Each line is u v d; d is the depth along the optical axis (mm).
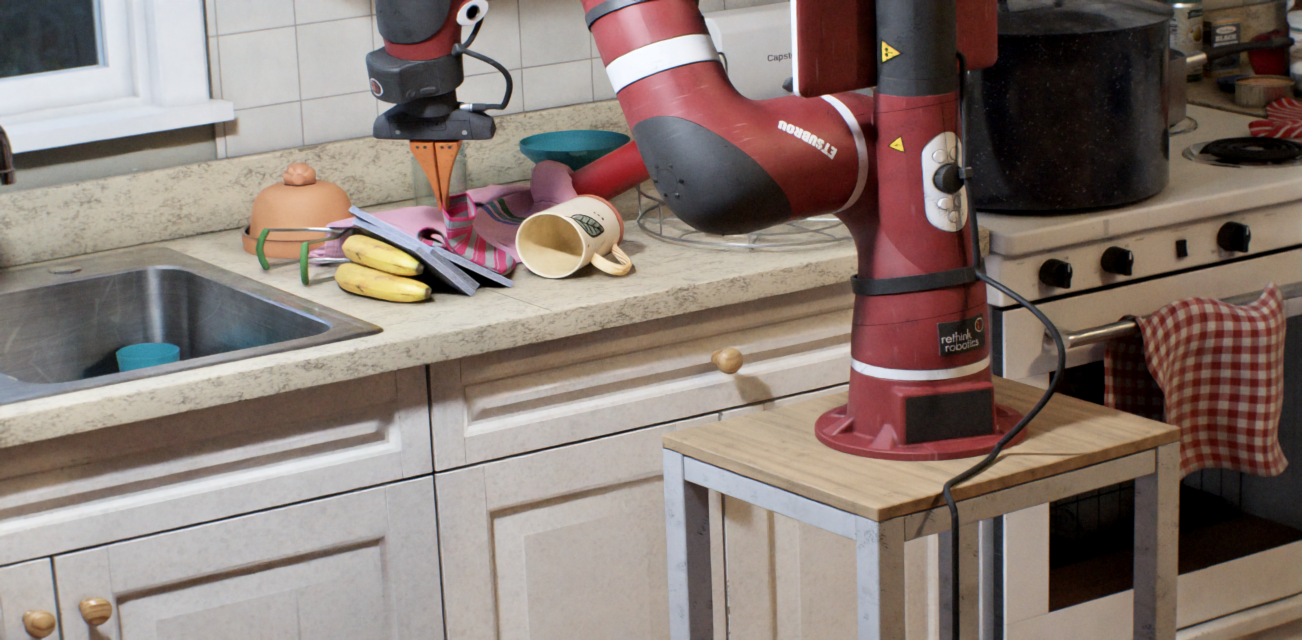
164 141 3907
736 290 3653
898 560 2986
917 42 3032
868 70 3064
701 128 3009
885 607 2990
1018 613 4003
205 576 3385
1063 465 3088
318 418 3423
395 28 3434
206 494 3357
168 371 3307
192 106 3881
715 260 3725
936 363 3102
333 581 3474
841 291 3781
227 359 3345
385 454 3473
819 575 3868
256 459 3386
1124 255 3926
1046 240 3863
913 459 3094
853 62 3050
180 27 3864
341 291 3635
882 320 3106
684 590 3241
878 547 2968
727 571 3784
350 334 3429
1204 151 4305
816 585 3869
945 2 3031
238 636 3422
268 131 3978
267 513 3405
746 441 3179
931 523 3003
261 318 3620
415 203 4083
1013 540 3967
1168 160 4014
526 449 3577
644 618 3731
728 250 3772
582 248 3745
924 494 2991
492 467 3557
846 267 3737
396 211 3775
